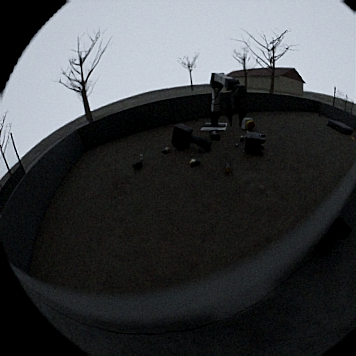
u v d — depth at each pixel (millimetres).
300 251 65
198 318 425
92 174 694
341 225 494
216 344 270
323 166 583
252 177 567
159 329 342
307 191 458
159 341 266
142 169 686
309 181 503
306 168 584
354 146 798
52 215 385
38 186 372
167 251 329
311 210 381
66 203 472
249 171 604
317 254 601
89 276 218
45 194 432
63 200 490
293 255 65
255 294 50
